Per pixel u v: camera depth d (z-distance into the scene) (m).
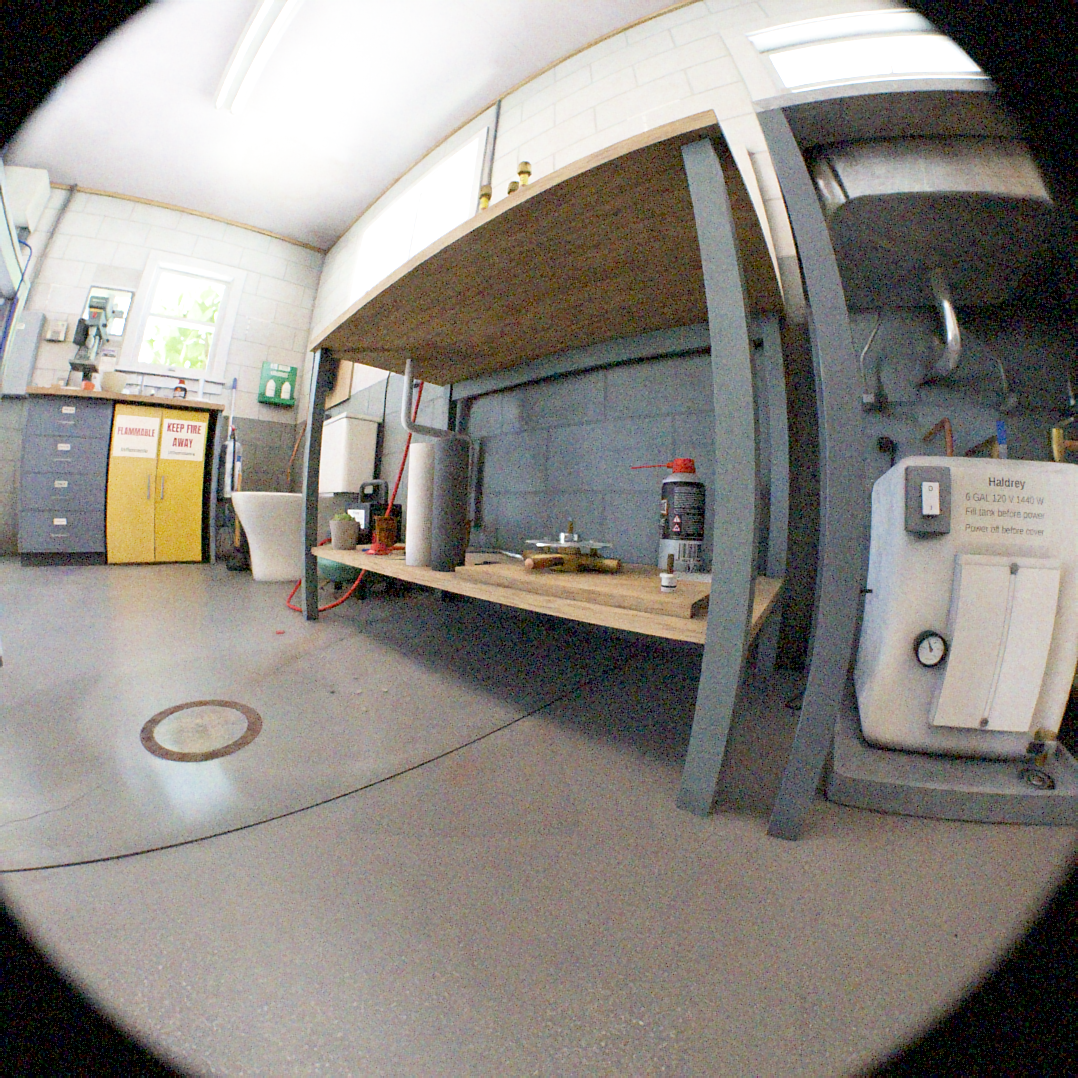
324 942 0.181
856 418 0.277
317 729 0.511
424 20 0.883
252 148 1.480
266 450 2.684
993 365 0.450
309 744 0.467
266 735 0.464
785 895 0.221
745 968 0.159
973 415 0.500
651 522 1.021
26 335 1.097
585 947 0.204
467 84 1.322
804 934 0.173
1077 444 0.205
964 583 0.293
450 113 1.527
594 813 0.380
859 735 0.419
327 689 0.652
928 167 0.212
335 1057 0.090
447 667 0.827
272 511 1.551
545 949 0.204
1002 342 0.425
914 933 0.124
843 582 0.288
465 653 0.926
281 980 0.136
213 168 1.525
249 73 0.899
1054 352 0.331
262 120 1.287
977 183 0.174
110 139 0.878
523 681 0.773
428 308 0.870
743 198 0.428
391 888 0.254
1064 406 0.335
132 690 0.468
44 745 0.246
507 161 1.373
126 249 1.547
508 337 1.043
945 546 0.328
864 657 0.499
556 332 1.000
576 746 0.530
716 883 0.256
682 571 0.715
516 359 1.206
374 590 1.617
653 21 0.824
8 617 0.530
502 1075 0.096
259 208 2.069
